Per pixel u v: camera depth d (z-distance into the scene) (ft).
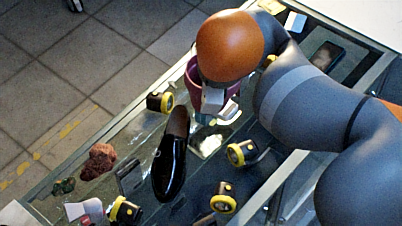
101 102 9.953
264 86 3.062
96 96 10.037
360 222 2.562
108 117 9.756
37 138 9.614
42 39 10.927
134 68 10.342
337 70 5.993
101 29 10.965
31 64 10.580
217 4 11.125
